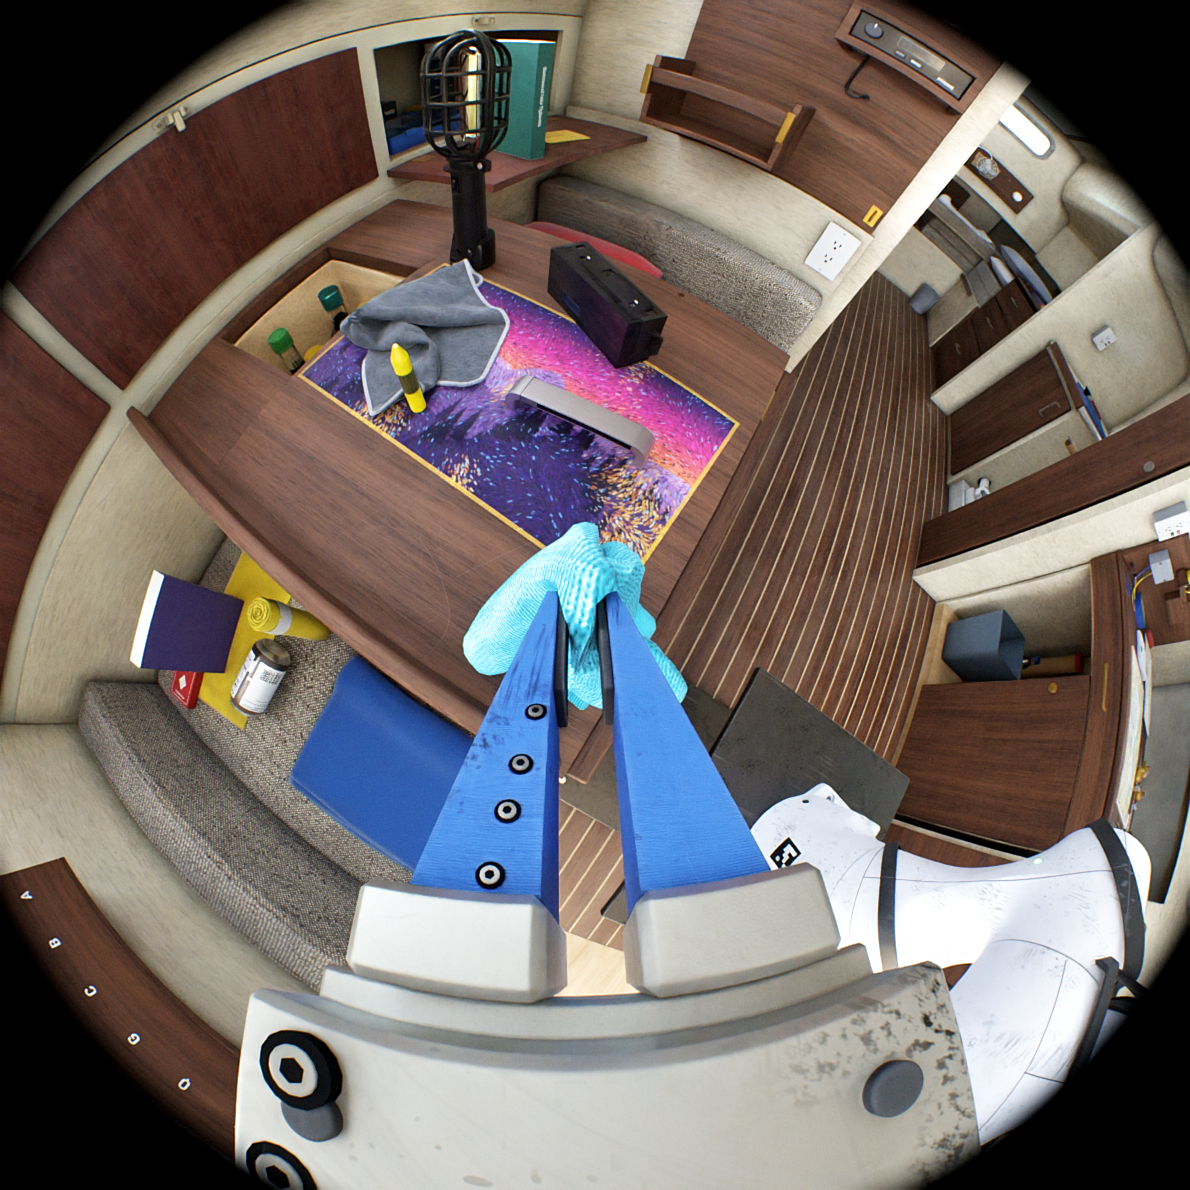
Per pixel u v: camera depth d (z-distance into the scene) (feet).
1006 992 0.207
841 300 2.062
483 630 0.445
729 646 3.531
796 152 1.206
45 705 0.595
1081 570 2.027
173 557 1.341
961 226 3.666
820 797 1.245
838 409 4.461
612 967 2.753
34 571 0.494
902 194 1.101
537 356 1.115
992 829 1.918
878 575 4.009
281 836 1.351
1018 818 1.733
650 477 1.084
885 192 1.133
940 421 5.034
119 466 0.815
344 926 1.115
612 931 2.844
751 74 0.811
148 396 0.809
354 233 1.157
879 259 1.602
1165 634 1.288
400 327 0.974
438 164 1.097
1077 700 1.664
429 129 0.554
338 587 0.895
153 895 0.624
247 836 1.166
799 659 3.624
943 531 3.842
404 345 0.989
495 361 1.089
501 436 1.040
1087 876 0.246
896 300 5.888
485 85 0.441
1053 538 2.168
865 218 1.368
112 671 1.067
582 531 0.343
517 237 1.249
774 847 1.115
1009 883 0.410
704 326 1.265
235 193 0.548
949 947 0.461
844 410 4.481
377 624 0.896
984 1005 0.220
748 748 1.313
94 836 0.540
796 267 1.989
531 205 2.129
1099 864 0.239
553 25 0.654
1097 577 1.772
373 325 0.979
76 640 0.793
